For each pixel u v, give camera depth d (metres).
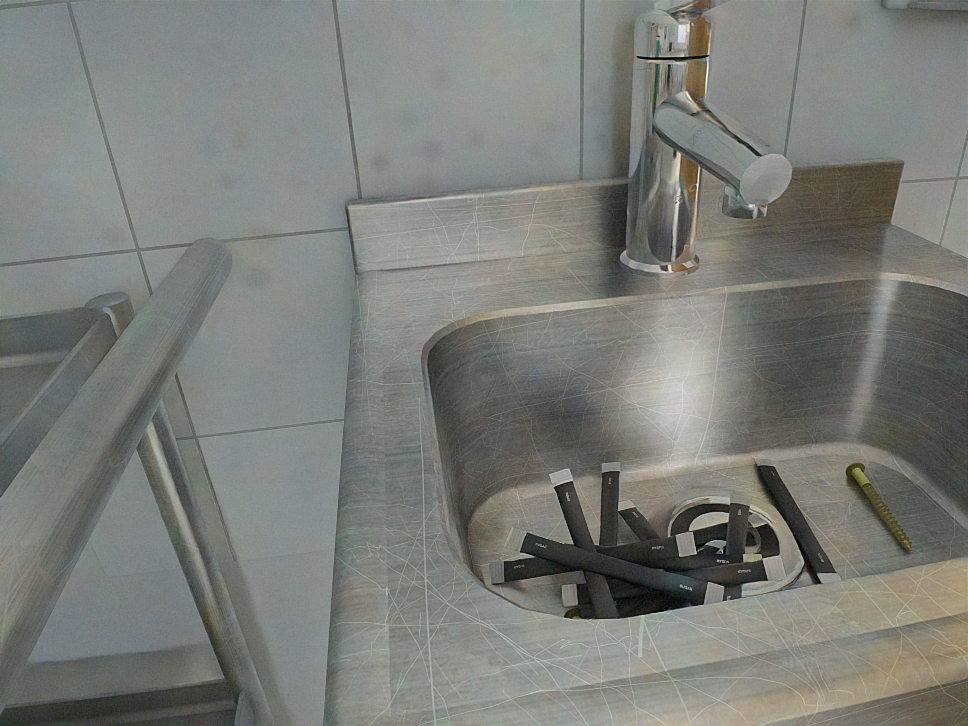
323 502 0.557
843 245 0.458
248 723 0.549
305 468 0.539
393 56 0.406
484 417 0.407
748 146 0.302
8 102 0.385
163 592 0.580
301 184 0.434
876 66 0.450
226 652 0.527
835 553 0.373
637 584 0.331
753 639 0.185
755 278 0.413
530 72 0.422
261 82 0.402
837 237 0.473
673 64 0.364
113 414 0.205
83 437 0.191
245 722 0.542
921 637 0.179
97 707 0.555
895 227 0.483
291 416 0.514
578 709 0.168
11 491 0.167
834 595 0.196
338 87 0.410
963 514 0.389
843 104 0.460
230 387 0.495
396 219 0.440
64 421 0.196
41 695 0.620
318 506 0.558
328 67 0.404
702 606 0.196
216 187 0.427
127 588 0.572
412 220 0.442
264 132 0.416
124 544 0.549
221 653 0.528
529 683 0.177
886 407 0.437
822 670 0.173
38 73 0.381
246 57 0.395
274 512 0.555
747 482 0.432
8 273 0.432
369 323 0.379
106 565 0.556
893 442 0.439
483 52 0.413
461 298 0.408
